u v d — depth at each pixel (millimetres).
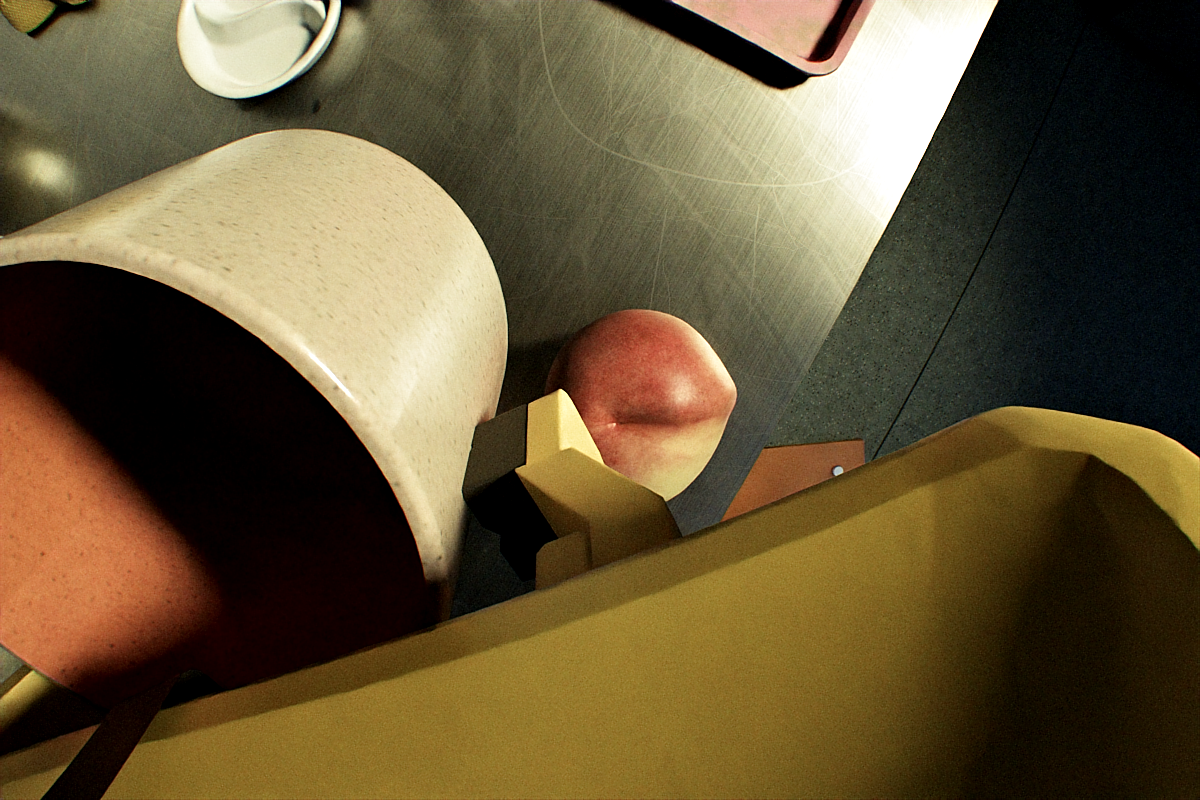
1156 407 1225
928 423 1246
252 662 110
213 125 352
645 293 352
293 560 135
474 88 346
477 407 104
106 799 52
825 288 349
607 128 346
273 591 126
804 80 340
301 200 87
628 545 67
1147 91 1170
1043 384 1231
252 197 81
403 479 73
